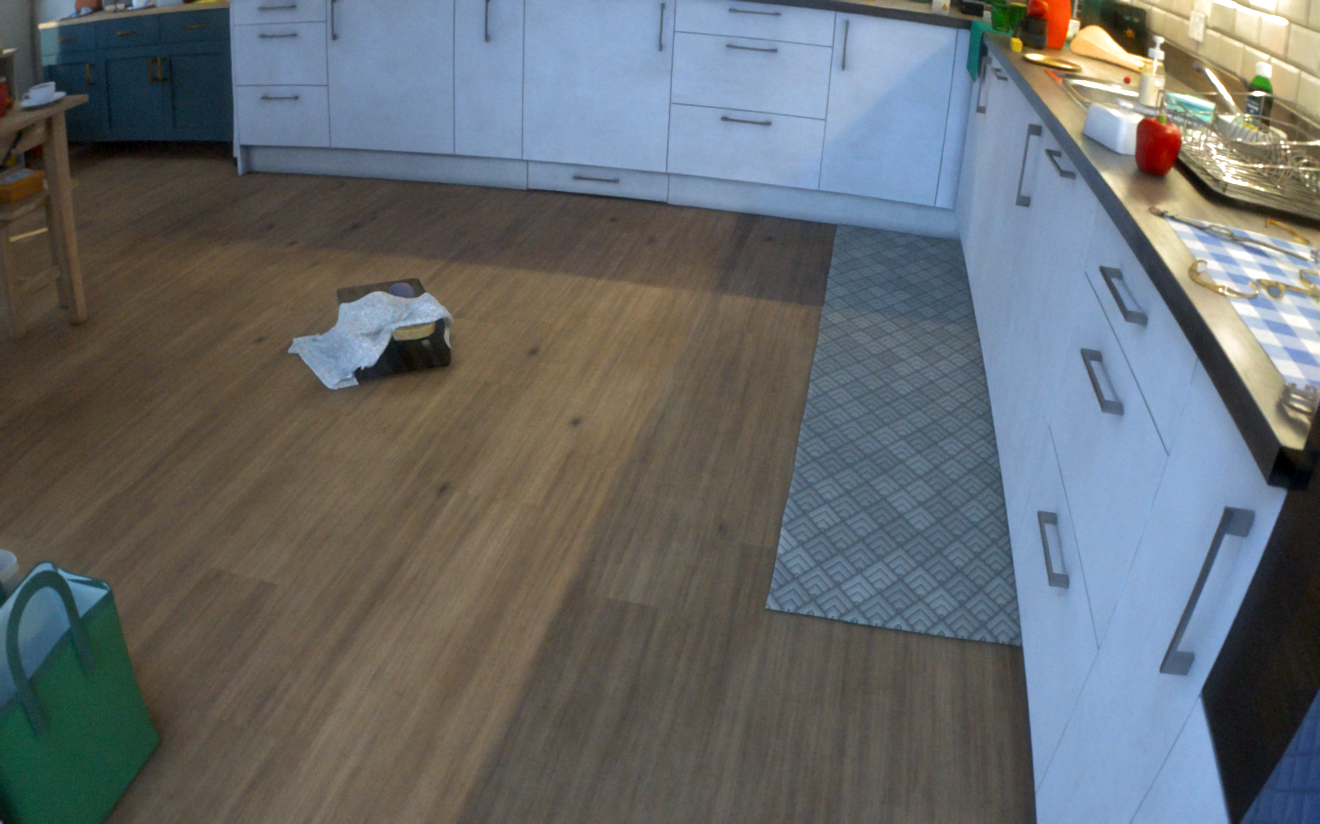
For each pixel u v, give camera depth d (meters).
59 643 1.208
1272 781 0.495
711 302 3.195
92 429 2.339
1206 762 0.760
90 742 1.288
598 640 1.809
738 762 1.566
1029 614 1.599
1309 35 1.714
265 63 4.053
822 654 1.800
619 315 3.072
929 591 1.961
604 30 3.718
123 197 4.092
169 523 2.023
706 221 3.908
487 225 3.760
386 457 2.308
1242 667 0.729
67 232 2.741
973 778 1.536
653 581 1.967
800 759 1.575
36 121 2.395
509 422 2.477
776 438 2.472
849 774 1.547
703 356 2.851
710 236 3.753
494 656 1.755
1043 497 1.644
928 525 2.164
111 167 4.568
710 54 3.682
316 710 1.601
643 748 1.585
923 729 1.637
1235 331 0.890
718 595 1.938
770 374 2.773
